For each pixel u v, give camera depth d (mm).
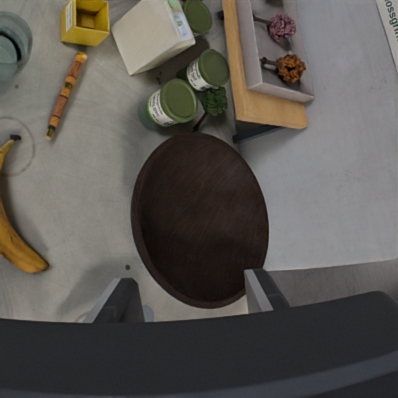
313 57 625
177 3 503
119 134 461
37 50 377
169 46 452
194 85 568
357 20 589
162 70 565
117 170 441
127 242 418
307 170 603
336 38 605
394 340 53
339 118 584
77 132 404
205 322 59
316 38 626
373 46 568
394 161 527
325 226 572
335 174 575
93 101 437
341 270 2330
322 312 64
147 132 504
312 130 607
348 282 2356
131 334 52
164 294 435
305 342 54
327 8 623
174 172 497
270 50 566
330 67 604
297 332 57
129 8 533
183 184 516
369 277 2641
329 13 619
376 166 541
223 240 539
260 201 578
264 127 630
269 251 622
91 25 451
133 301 98
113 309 81
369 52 570
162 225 461
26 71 358
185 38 498
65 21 405
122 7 521
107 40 482
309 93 598
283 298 96
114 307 82
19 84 346
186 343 52
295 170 615
